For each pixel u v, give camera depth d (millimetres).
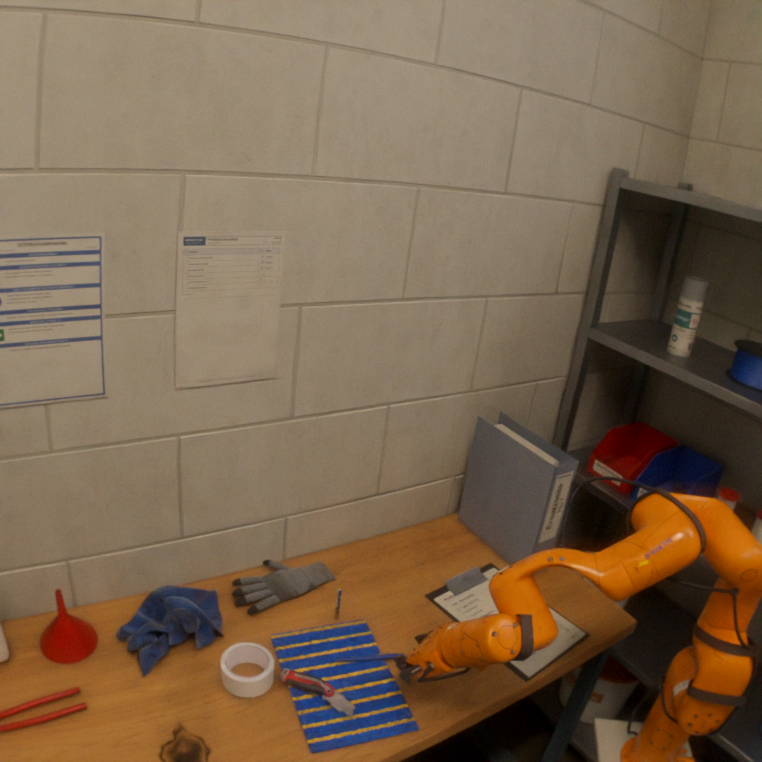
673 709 1014
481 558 1549
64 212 920
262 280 1166
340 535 1524
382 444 1496
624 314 1872
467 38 1220
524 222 1496
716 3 1601
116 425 1100
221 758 910
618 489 1711
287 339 1247
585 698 1454
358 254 1269
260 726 988
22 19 773
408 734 1019
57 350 987
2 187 849
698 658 918
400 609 1336
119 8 848
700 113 1717
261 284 1168
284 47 1025
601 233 1635
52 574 1116
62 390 1015
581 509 2149
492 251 1471
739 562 848
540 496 1432
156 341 1091
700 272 1791
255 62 1007
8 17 759
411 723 1039
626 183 1550
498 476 1551
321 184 1166
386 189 1250
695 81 1695
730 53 1598
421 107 1224
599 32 1414
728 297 1719
